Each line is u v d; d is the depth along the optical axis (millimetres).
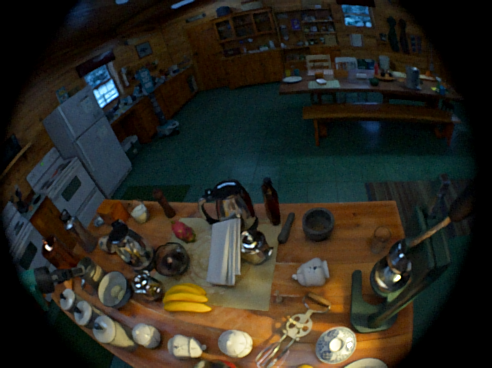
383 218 759
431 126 2320
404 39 3355
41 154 2314
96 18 1948
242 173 2699
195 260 863
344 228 792
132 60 4150
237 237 751
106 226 1172
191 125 4277
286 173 2497
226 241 746
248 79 5143
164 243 972
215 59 5386
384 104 2488
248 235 731
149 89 3660
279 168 2594
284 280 709
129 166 3459
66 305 583
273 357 503
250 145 3131
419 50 3336
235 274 698
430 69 3515
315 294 614
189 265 849
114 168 3130
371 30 3652
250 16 4105
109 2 1631
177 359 541
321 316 568
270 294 683
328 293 622
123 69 3800
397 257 356
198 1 4126
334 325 529
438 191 231
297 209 933
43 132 2313
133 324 667
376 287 432
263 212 971
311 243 790
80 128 2441
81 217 2534
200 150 3396
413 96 2416
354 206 853
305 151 2714
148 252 843
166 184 2950
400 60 3876
